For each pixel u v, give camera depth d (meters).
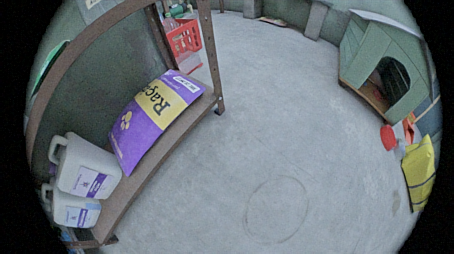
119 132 0.315
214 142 0.505
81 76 0.196
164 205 0.385
